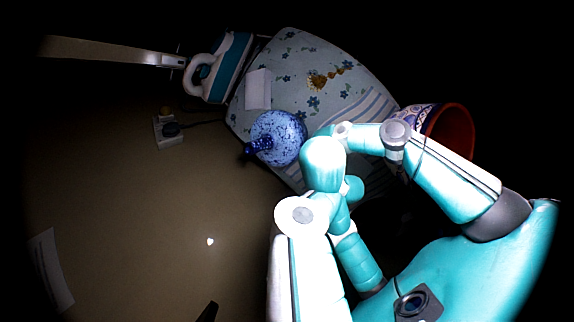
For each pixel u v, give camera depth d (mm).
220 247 138
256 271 138
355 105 153
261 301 83
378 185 185
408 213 153
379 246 179
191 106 319
